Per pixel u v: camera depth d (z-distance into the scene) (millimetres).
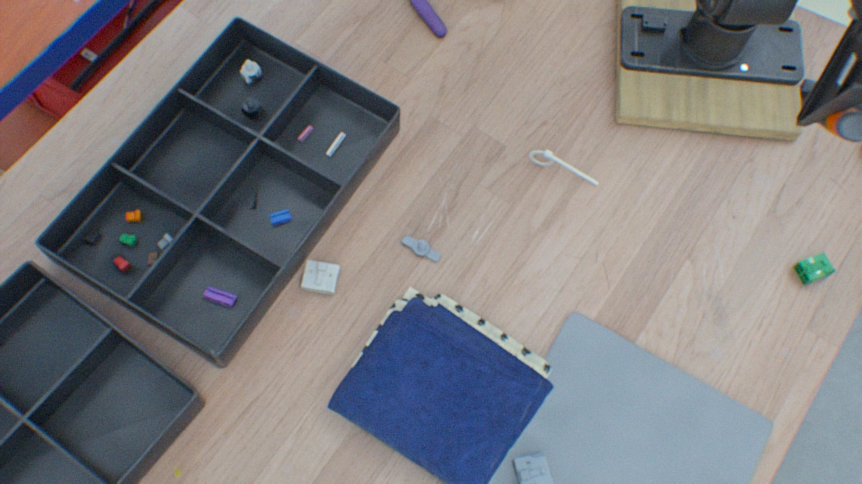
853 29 532
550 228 834
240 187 833
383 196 840
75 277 793
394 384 735
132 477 703
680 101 876
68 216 784
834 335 805
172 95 833
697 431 760
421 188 845
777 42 897
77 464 695
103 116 859
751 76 880
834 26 943
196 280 794
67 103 1450
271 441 743
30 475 722
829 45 933
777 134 874
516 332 792
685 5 923
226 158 844
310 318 788
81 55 1595
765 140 884
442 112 880
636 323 800
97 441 734
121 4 1060
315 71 854
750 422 765
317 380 766
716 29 835
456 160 859
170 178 833
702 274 823
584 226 837
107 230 809
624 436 755
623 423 759
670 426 760
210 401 755
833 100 512
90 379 754
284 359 772
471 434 714
